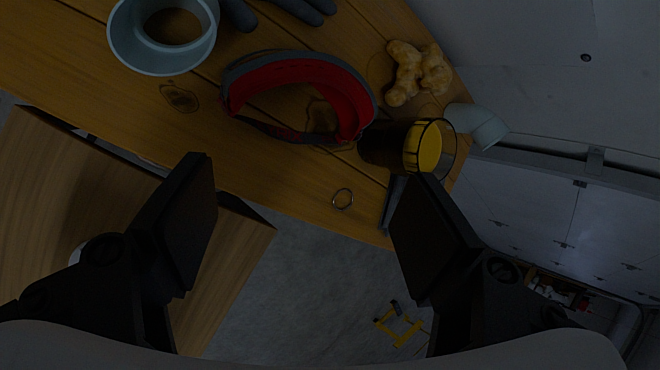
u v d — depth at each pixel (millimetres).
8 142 185
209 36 156
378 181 392
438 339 56
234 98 198
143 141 204
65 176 248
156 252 50
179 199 57
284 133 280
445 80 304
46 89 137
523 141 700
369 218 402
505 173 887
